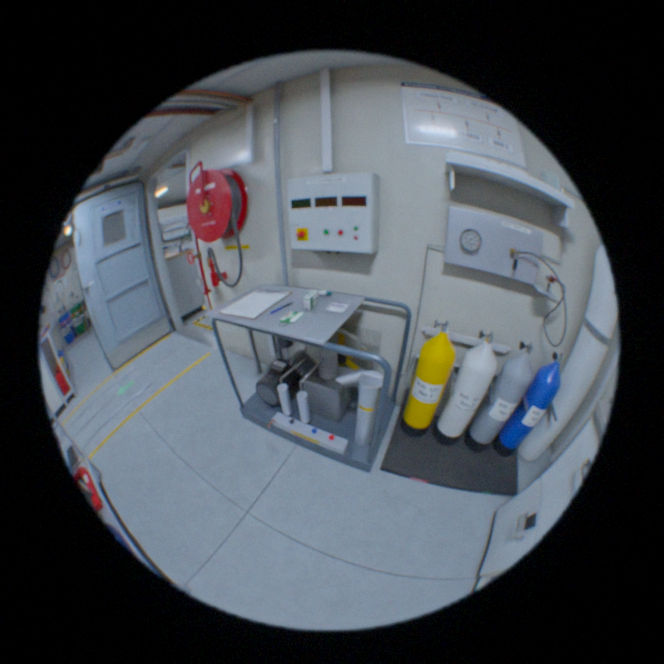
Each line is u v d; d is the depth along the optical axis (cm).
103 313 149.2
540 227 58.0
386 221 92.5
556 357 64.3
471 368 85.3
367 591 49.4
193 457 108.7
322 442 108.0
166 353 203.1
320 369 116.1
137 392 150.2
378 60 35.7
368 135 72.5
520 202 58.1
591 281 48.8
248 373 177.4
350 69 47.6
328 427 121.2
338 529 79.6
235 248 138.7
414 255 94.9
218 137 96.7
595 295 43.0
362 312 122.6
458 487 87.6
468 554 54.6
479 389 86.1
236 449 117.2
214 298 176.8
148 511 69.3
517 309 81.9
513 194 58.1
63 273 180.4
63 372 108.8
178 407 142.0
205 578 45.7
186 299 264.6
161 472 94.9
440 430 110.5
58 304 184.4
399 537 73.1
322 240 97.7
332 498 93.9
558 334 73.2
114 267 149.6
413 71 37.2
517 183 47.1
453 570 49.2
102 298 143.6
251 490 95.9
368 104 61.7
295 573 59.0
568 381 64.5
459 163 51.7
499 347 91.3
